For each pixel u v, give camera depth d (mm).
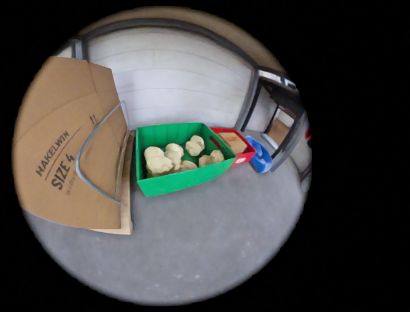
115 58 260
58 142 83
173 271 124
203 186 374
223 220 249
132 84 428
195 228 247
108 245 180
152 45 240
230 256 120
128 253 173
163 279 96
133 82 419
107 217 180
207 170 276
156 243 213
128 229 219
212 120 735
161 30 149
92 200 150
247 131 852
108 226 165
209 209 295
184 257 166
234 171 421
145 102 544
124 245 195
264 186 308
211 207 300
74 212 86
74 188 108
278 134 644
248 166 438
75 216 84
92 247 150
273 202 208
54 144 74
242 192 322
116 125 384
